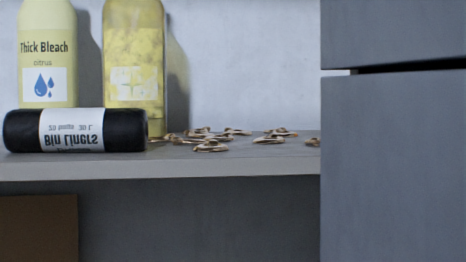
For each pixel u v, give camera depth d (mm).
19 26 878
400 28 279
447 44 233
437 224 244
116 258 1057
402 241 281
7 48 1018
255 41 1059
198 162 659
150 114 883
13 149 721
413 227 268
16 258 986
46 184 1038
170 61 1047
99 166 649
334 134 389
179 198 1062
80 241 1049
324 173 414
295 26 1065
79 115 713
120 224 1054
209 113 1059
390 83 293
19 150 722
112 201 1051
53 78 873
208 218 1069
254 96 1065
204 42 1051
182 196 1062
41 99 873
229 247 1076
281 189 1079
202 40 1050
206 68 1054
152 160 655
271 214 1080
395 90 287
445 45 235
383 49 301
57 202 999
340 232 378
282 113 1072
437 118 243
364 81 330
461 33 222
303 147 762
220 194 1069
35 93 873
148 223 1059
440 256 242
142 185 1054
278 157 669
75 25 890
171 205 1061
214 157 666
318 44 1071
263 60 1063
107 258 1056
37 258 990
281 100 1070
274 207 1080
